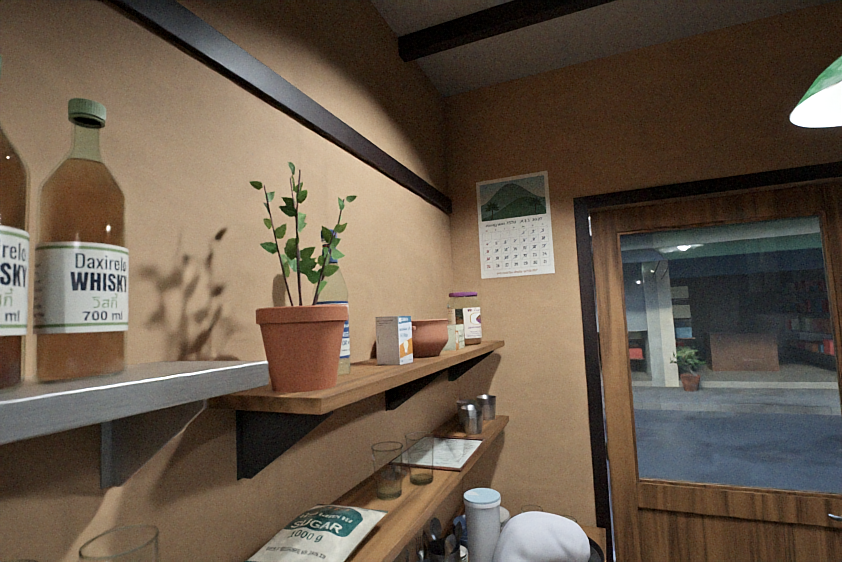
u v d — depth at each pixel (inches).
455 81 71.84
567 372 66.11
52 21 20.44
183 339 25.83
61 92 20.62
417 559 53.33
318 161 40.11
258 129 33.07
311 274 27.68
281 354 25.96
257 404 25.50
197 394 17.50
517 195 70.55
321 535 27.77
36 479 18.60
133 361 22.96
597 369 64.03
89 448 20.65
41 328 15.78
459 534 51.04
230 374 19.13
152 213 24.58
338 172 43.16
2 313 13.16
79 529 19.96
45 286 15.88
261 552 27.17
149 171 24.58
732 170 59.12
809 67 56.28
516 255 70.06
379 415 47.22
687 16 57.78
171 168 25.91
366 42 50.86
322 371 26.58
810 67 56.23
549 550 39.92
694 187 60.41
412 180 59.32
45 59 20.07
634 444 63.58
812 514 54.78
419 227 61.99
